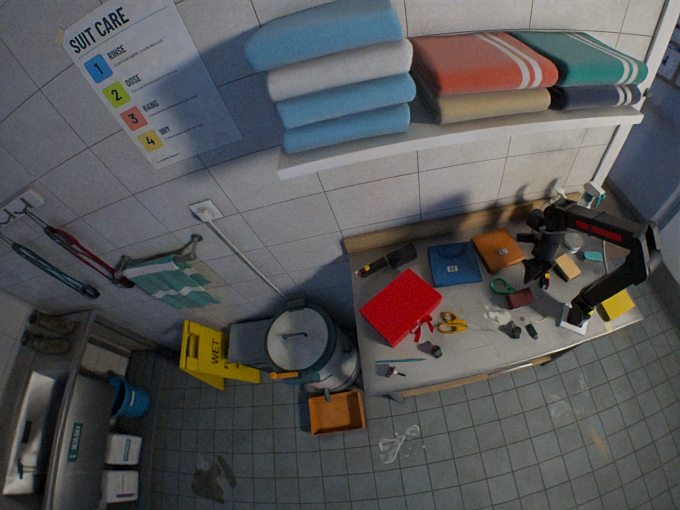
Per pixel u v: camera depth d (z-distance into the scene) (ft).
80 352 3.298
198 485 4.221
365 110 1.385
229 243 3.197
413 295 2.940
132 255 3.038
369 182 2.801
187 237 2.980
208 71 1.653
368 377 2.672
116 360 5.314
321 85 1.213
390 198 3.029
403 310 2.856
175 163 2.189
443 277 3.117
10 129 1.376
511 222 3.533
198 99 1.795
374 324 2.811
